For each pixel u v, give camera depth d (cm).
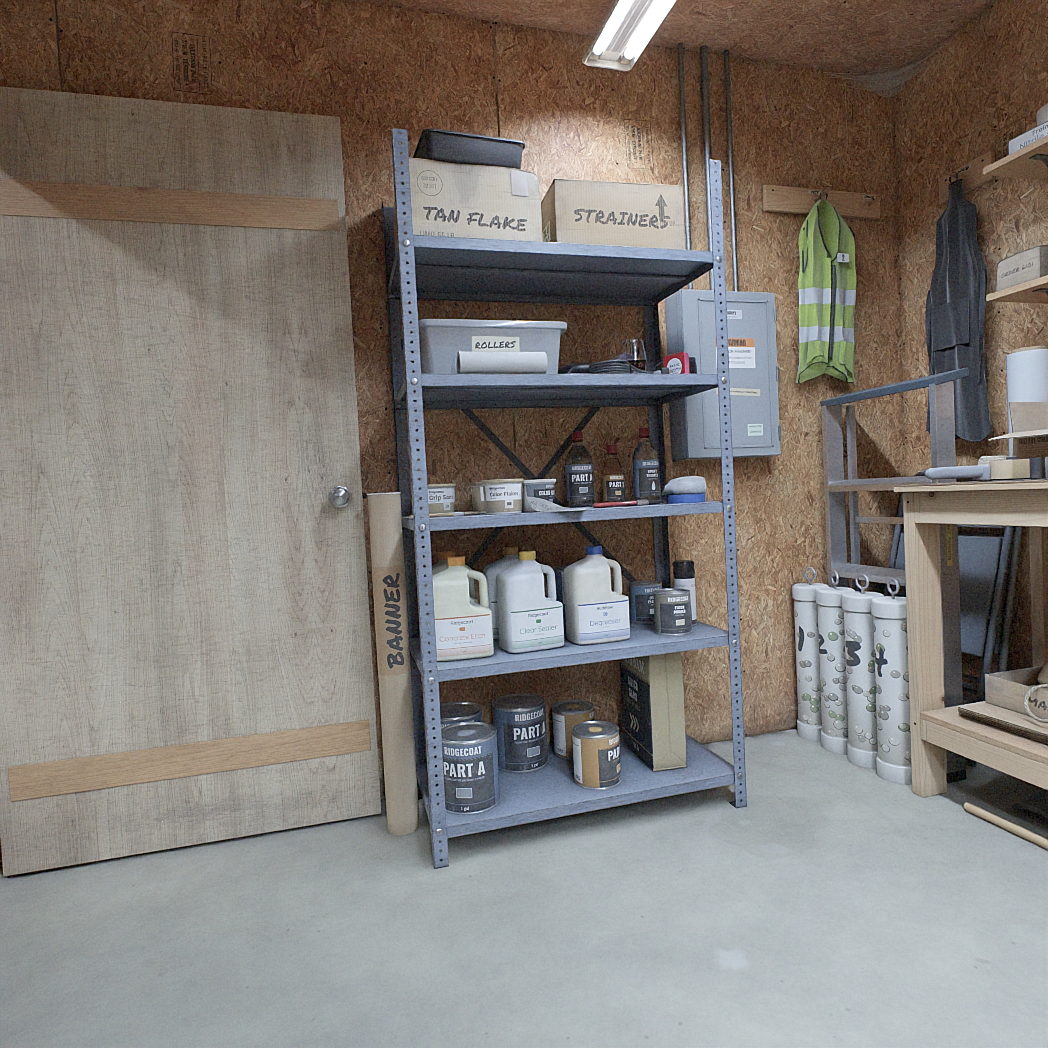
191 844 183.5
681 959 131.1
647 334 228.7
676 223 188.4
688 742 216.0
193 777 183.3
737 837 175.3
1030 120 207.0
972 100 224.9
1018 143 191.6
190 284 180.6
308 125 187.5
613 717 228.6
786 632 246.9
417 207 170.1
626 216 185.1
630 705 209.1
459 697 213.9
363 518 193.5
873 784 201.5
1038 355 190.5
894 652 200.3
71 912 157.1
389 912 150.9
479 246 168.0
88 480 175.4
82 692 176.0
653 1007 119.3
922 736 190.4
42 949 144.2
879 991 120.4
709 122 230.5
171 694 181.5
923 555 190.0
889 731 202.5
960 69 228.5
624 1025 115.7
